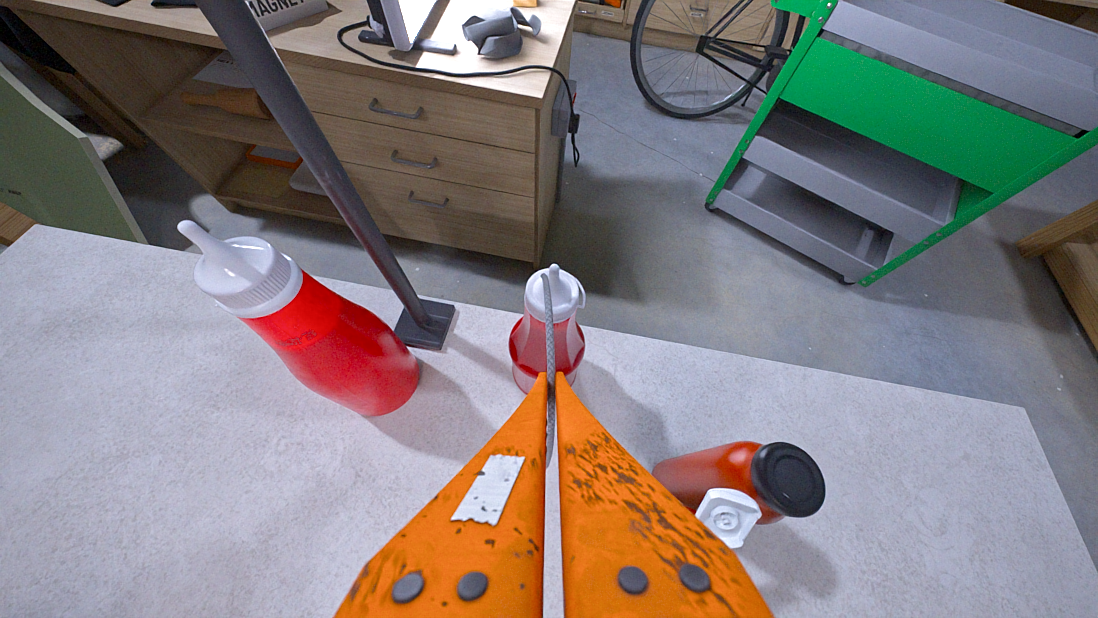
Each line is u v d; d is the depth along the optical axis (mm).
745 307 1392
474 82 753
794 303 1418
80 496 341
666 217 1576
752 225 1488
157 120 1070
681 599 51
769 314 1385
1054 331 1451
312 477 362
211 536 334
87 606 306
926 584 360
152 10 778
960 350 1376
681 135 1843
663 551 60
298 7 793
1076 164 1979
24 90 983
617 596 52
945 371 1330
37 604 305
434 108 834
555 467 383
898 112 984
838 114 1063
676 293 1397
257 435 375
